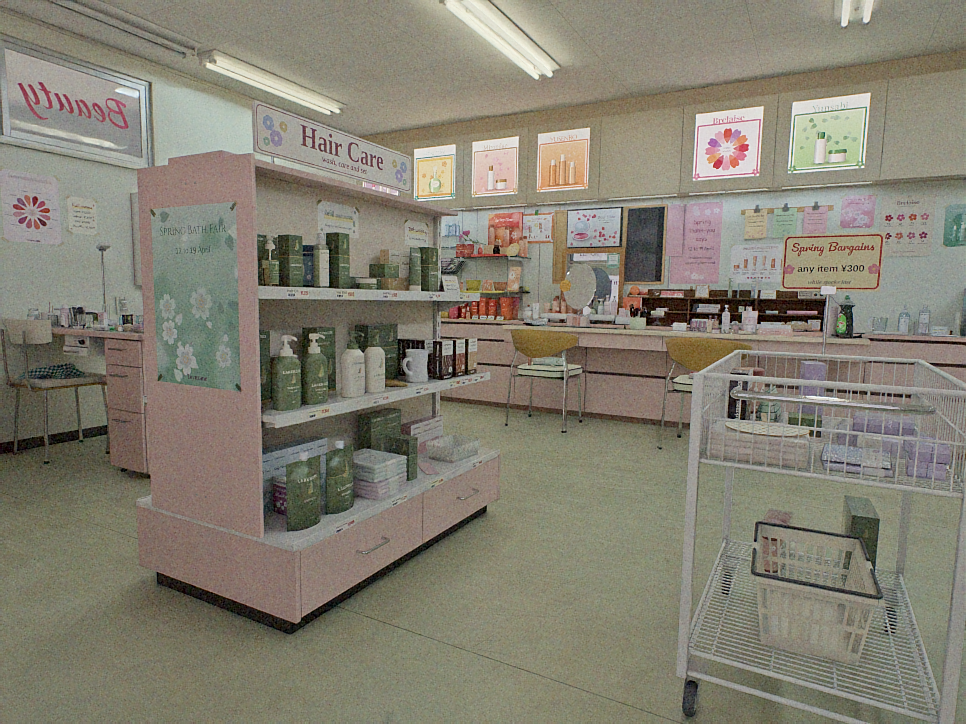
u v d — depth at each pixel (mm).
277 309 1935
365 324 2266
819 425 1527
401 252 2361
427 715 1368
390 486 2009
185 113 4341
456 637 1685
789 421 1556
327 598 1732
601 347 4533
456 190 5433
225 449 1678
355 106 4995
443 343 2354
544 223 5254
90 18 3339
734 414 1624
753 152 4263
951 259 3940
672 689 1475
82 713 1355
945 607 1901
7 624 1710
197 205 1642
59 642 1627
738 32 3503
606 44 3699
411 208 2460
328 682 1479
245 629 1706
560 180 4963
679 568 2145
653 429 4466
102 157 3882
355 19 3424
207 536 1779
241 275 1585
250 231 1554
